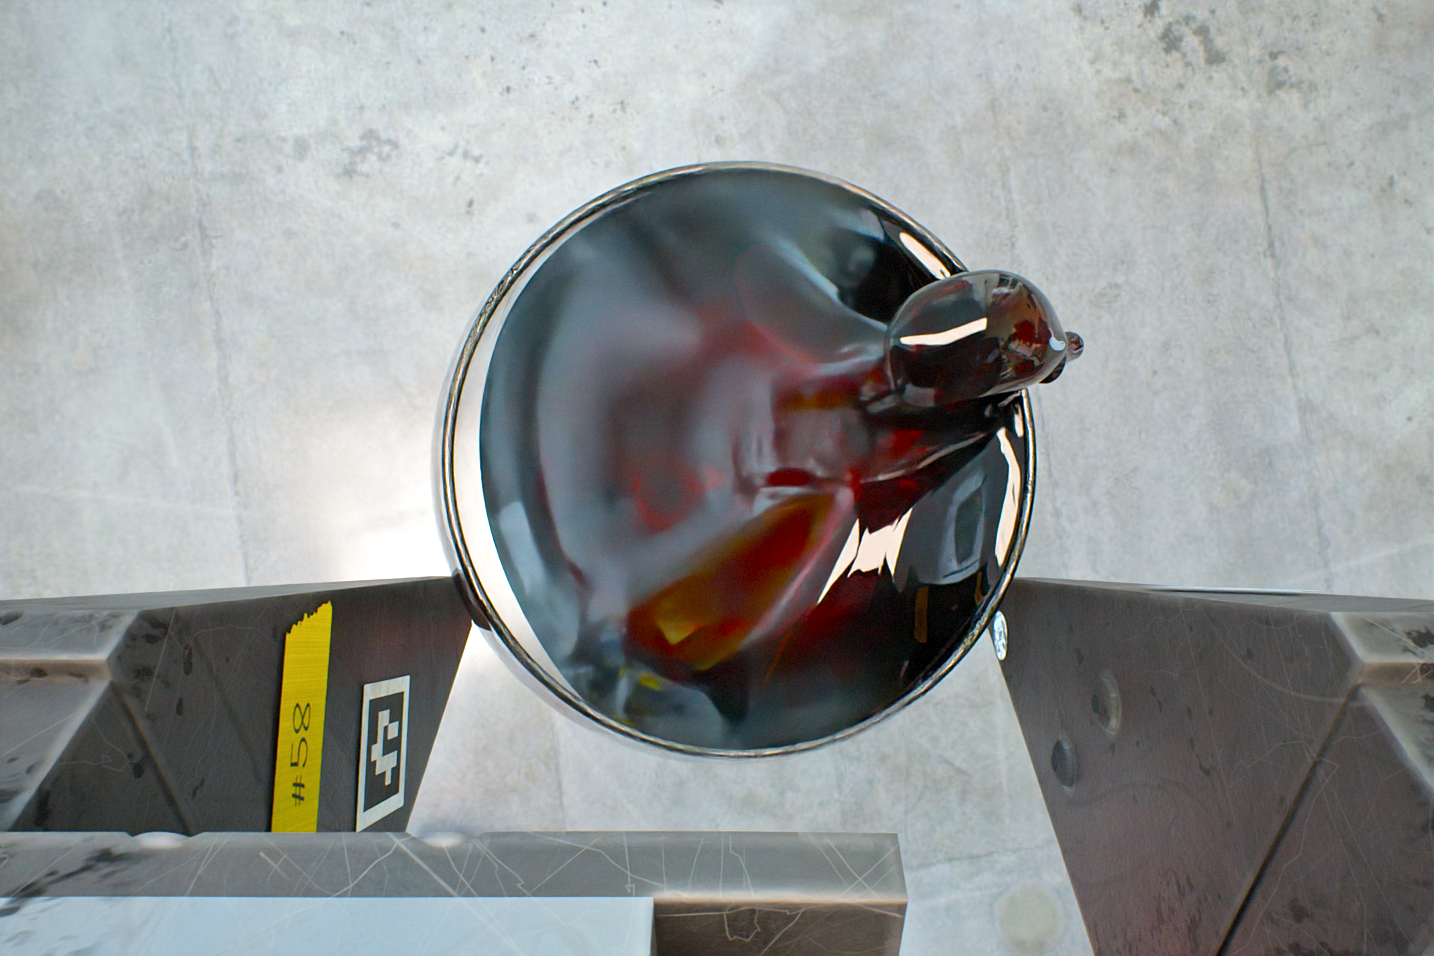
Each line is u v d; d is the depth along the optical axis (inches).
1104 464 14.24
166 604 3.25
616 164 13.90
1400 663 2.74
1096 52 14.36
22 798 2.50
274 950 2.03
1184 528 14.29
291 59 13.66
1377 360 14.52
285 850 2.22
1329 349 14.48
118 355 13.43
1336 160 14.55
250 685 3.62
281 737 3.83
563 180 13.85
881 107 14.15
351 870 2.18
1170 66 14.43
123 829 2.89
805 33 14.11
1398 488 14.50
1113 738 4.50
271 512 13.51
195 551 13.43
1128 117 14.37
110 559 13.36
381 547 13.58
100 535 13.36
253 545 13.48
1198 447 14.33
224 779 3.44
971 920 13.97
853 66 14.14
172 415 13.45
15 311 13.36
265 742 3.74
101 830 2.79
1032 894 14.03
